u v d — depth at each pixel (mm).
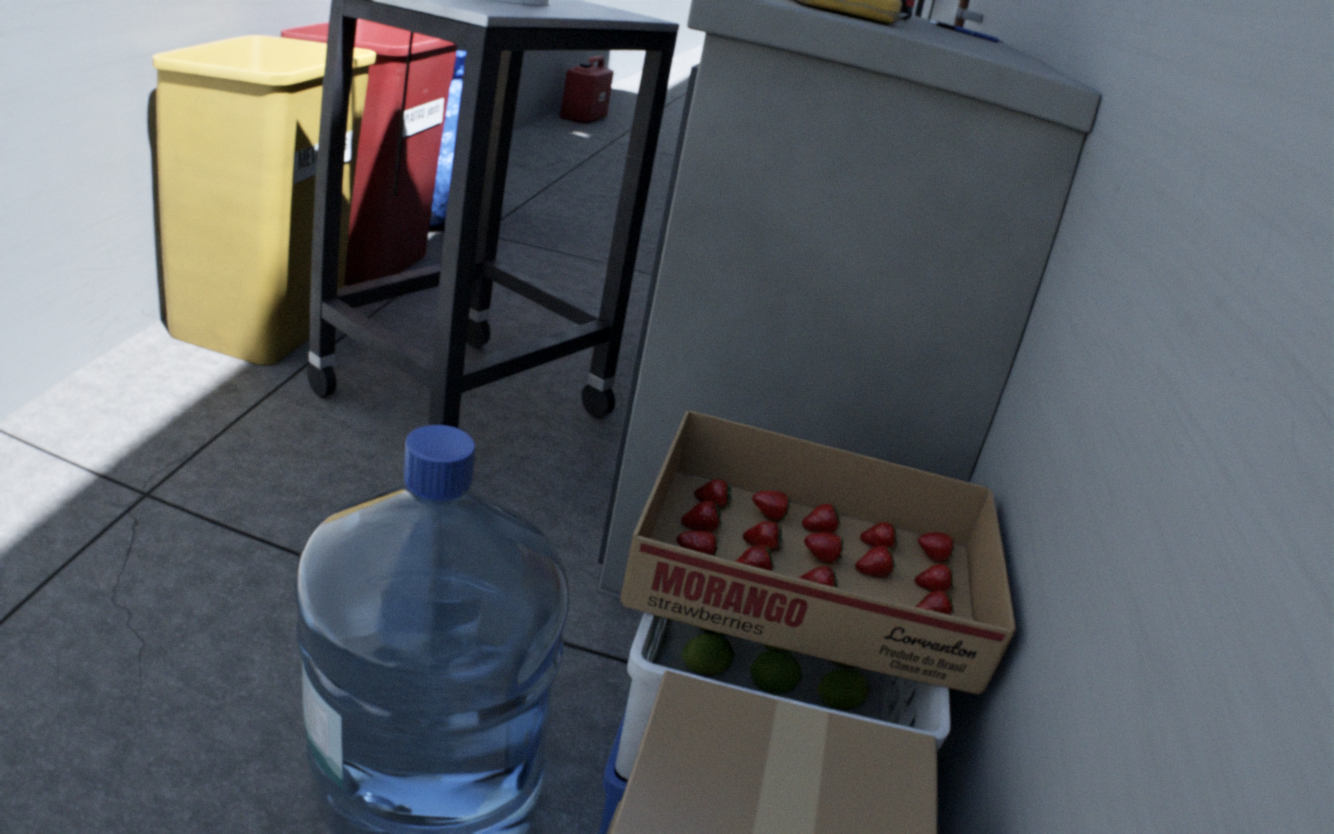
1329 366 413
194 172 1641
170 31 1637
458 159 1320
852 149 1064
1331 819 302
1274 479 447
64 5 1319
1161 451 619
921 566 1007
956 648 813
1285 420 450
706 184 1118
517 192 3131
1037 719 709
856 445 1216
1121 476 685
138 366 1704
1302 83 485
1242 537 468
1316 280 442
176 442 1512
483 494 1572
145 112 1644
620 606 1383
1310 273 450
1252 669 414
